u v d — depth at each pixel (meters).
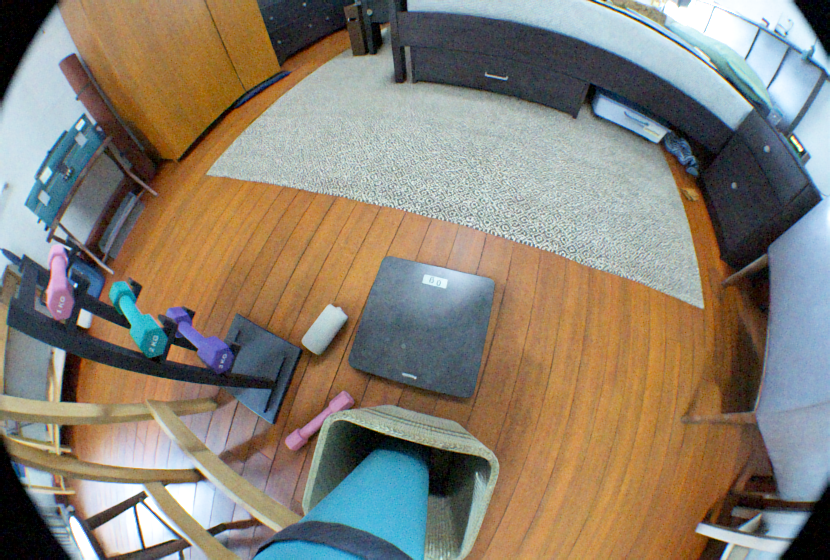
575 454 0.460
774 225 0.340
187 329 0.366
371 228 0.743
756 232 0.431
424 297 0.624
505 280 0.662
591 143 0.912
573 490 0.417
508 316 0.621
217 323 0.627
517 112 0.995
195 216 0.826
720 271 0.634
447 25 0.789
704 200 0.795
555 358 0.569
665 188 0.813
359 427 0.385
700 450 0.372
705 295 0.599
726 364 0.476
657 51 0.508
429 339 0.581
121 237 0.794
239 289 0.674
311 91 1.183
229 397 0.535
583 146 0.899
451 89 1.091
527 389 0.542
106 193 0.768
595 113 1.013
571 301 0.628
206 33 0.697
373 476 0.194
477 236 0.720
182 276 0.703
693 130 0.662
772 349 0.210
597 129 0.968
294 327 0.623
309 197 0.810
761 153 0.338
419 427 0.318
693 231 0.720
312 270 0.692
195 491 0.384
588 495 0.402
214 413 0.510
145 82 0.532
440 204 0.766
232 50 0.937
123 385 0.499
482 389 0.550
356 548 0.077
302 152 0.917
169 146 0.879
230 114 1.220
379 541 0.090
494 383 0.554
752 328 0.504
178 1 0.379
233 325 0.604
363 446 0.427
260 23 0.933
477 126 0.939
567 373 0.550
